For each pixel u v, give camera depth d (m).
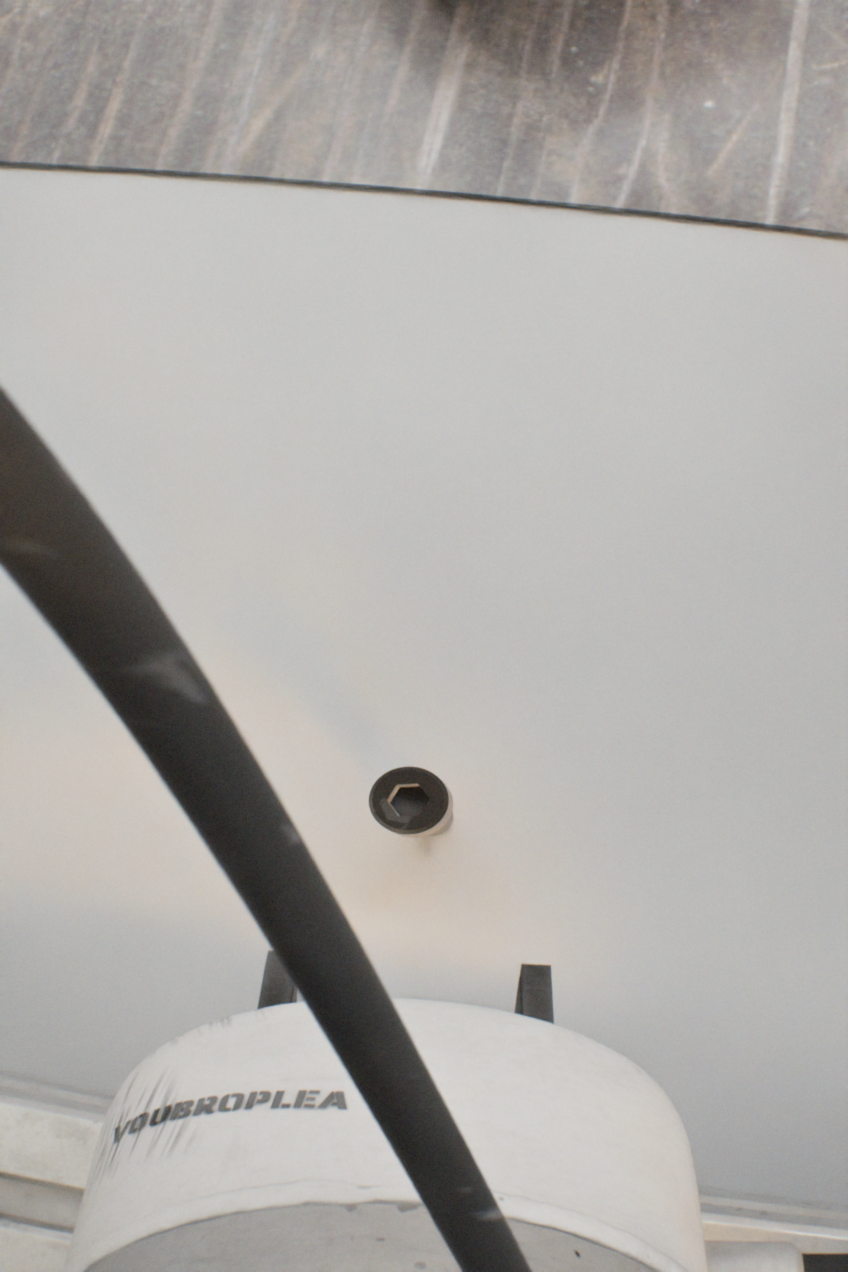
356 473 0.356
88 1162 0.291
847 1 0.365
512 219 0.365
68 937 0.341
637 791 0.335
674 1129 0.224
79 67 0.383
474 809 0.338
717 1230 0.277
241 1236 0.172
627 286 0.358
